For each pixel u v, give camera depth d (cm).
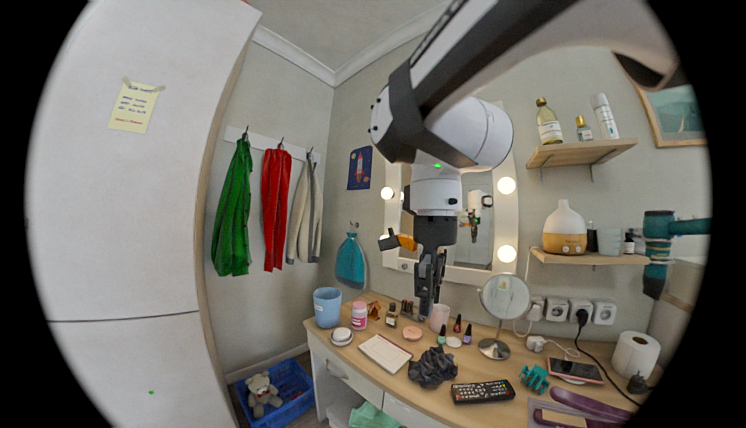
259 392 50.3
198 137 35.3
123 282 18.1
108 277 15.3
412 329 51.6
